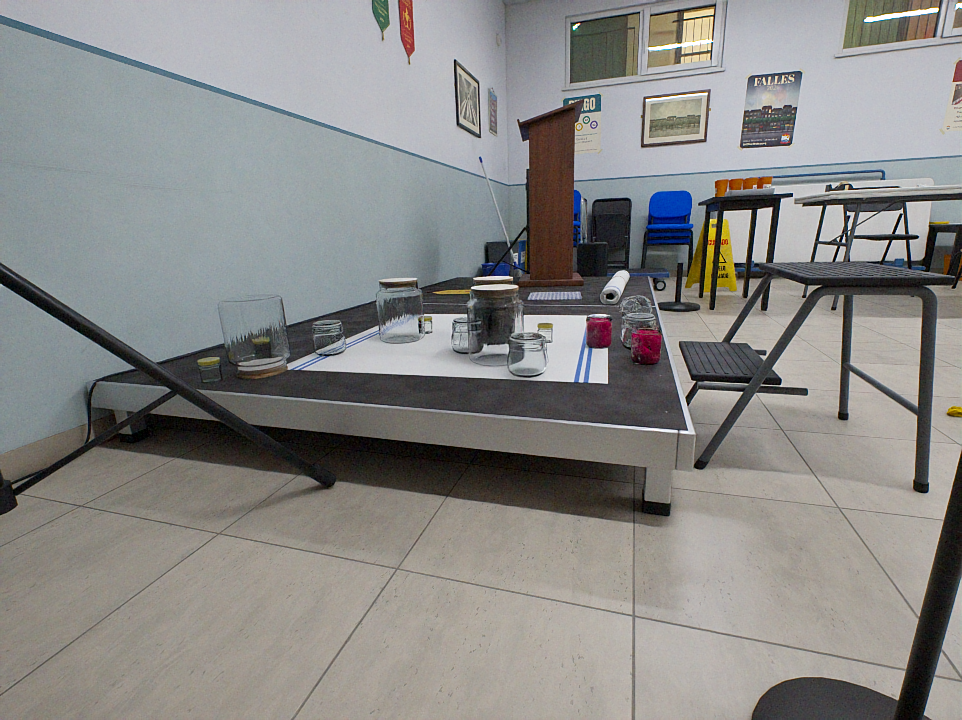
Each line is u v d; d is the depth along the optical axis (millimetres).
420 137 3352
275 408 1147
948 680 595
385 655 659
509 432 974
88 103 1327
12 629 727
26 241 1206
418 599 758
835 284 960
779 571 791
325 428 1117
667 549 855
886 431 1296
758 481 1069
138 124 1462
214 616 738
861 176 4662
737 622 693
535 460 1203
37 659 672
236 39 1799
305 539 919
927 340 939
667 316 3051
